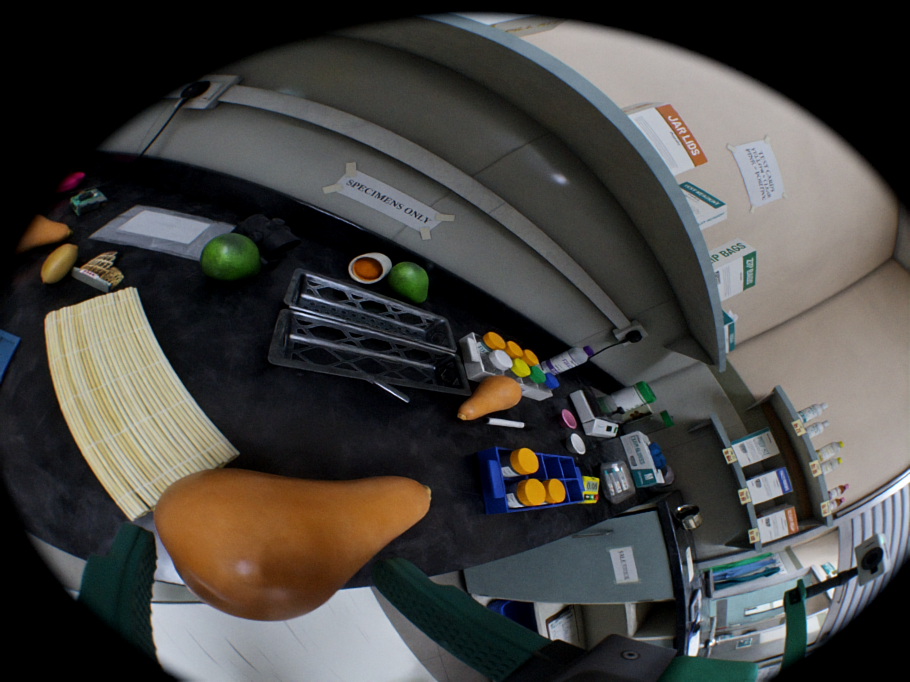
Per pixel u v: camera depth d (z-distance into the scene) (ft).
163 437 0.427
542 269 1.752
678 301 2.079
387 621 0.777
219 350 0.674
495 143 0.858
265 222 0.796
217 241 0.557
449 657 2.031
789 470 1.995
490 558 0.913
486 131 0.780
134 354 0.430
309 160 0.788
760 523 1.677
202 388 0.587
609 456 2.410
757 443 2.273
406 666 0.575
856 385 1.526
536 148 0.887
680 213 0.744
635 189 0.846
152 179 0.402
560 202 1.240
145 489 0.325
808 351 2.193
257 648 0.316
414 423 1.097
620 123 0.393
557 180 1.091
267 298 0.894
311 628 0.556
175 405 0.487
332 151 0.772
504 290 1.921
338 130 0.627
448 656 2.042
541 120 0.666
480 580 2.963
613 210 1.278
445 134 0.785
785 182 0.666
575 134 0.648
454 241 1.478
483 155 0.931
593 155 0.776
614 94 0.448
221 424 0.587
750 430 2.578
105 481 0.243
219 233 0.804
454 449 1.162
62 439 0.182
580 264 1.719
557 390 2.363
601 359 3.014
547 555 2.619
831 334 1.911
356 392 0.987
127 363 0.407
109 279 0.362
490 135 0.806
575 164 0.978
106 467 0.261
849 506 1.049
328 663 0.418
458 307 1.973
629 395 3.068
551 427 1.894
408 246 1.472
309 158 0.776
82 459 0.219
